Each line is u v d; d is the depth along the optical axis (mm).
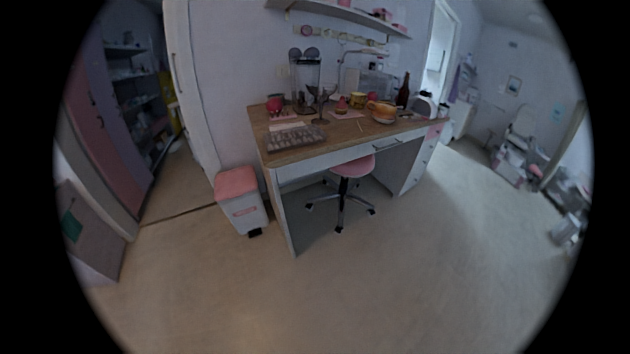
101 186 393
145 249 608
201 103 604
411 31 983
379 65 908
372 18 637
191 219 937
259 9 498
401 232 999
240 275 703
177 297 473
